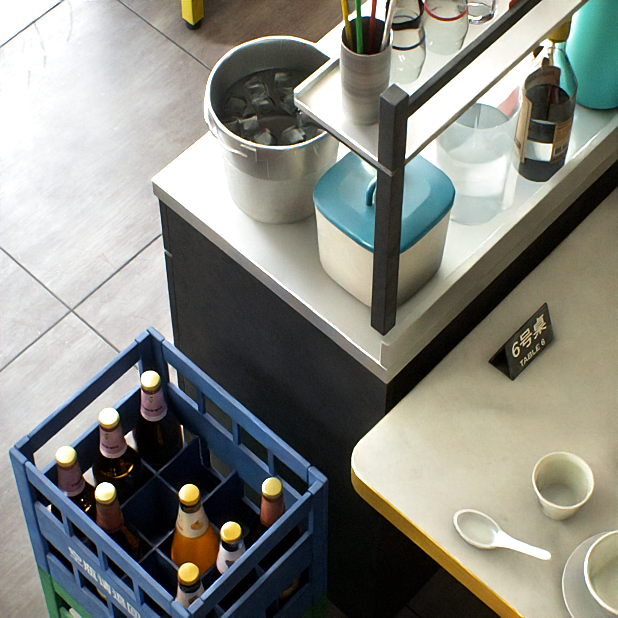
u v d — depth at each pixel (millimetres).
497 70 2040
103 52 3683
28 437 2415
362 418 2375
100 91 3620
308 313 2296
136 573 2302
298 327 2356
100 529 2331
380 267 2099
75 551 2454
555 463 2188
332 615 2946
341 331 2263
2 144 3539
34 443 2428
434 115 2001
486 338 2342
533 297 2381
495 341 2340
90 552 2425
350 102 1968
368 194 2185
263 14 3745
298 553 2442
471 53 1956
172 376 3220
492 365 2318
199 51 3684
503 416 2273
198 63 3665
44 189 3472
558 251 2425
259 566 2487
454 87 2025
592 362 2320
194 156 2431
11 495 3078
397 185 1985
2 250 3387
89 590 2550
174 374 3222
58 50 3687
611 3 2336
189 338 2651
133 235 3406
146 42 3699
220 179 2408
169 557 2556
